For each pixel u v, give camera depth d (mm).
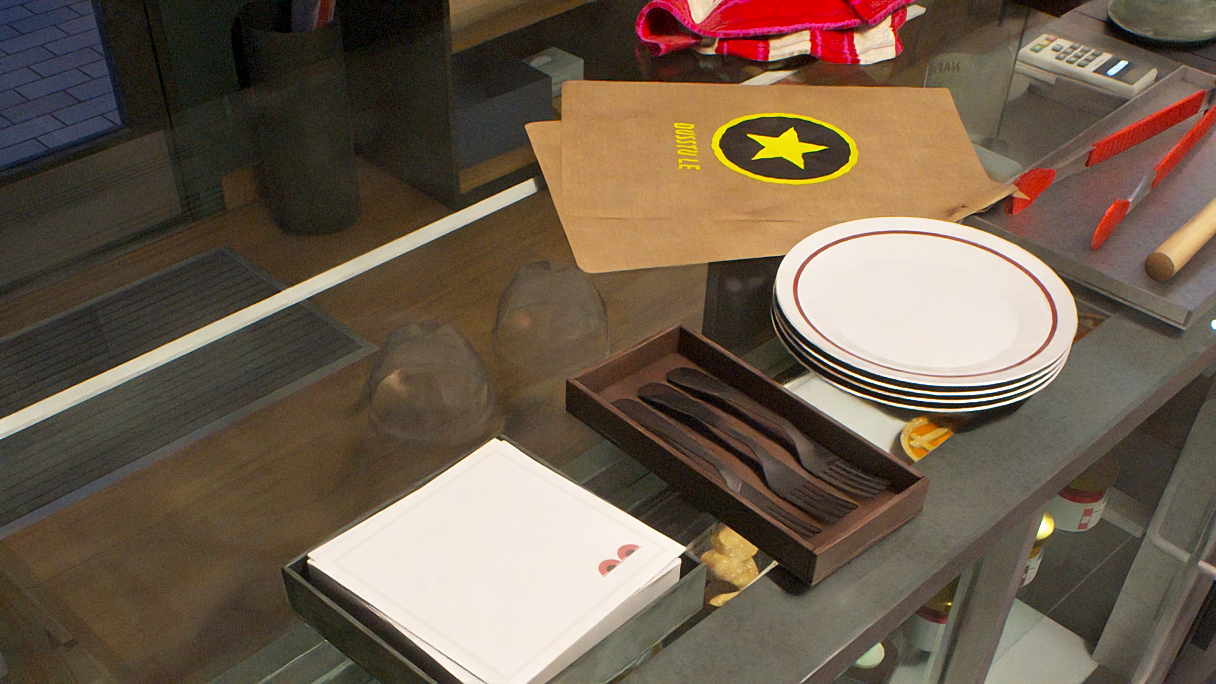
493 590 608
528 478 661
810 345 765
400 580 610
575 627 594
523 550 626
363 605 604
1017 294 809
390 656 590
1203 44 1914
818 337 762
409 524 636
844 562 677
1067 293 798
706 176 940
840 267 825
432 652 583
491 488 655
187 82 3054
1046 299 798
